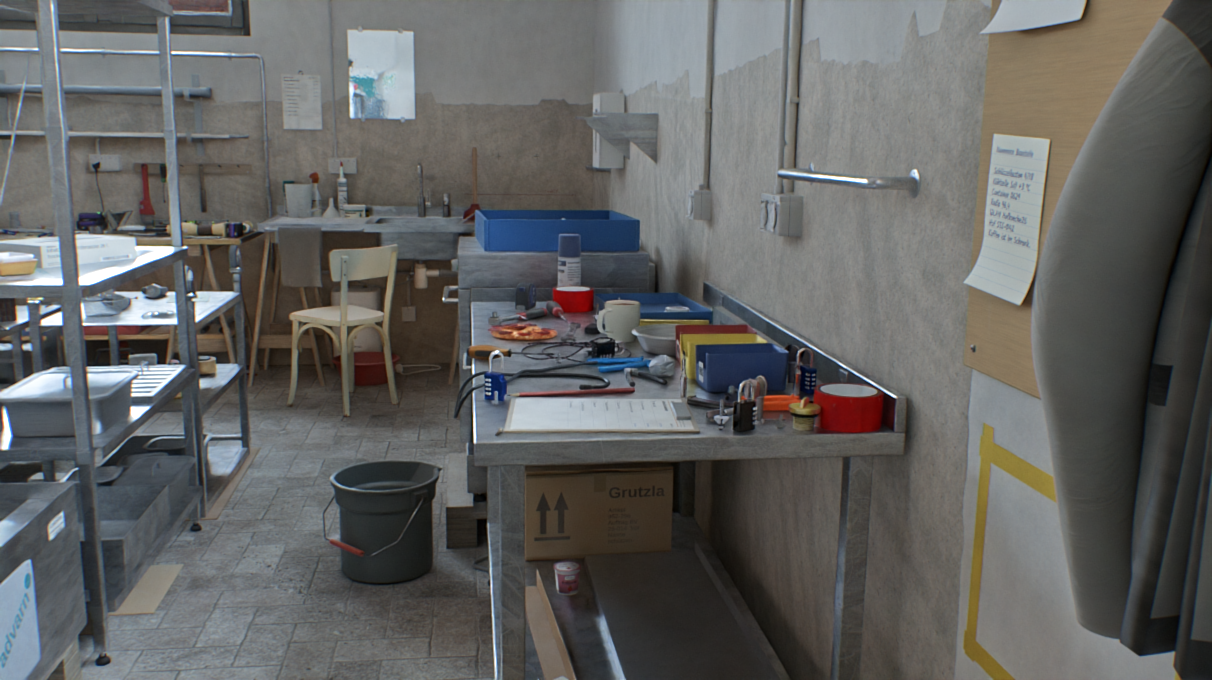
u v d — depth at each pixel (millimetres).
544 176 6342
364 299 6107
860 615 1867
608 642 2454
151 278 6157
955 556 1642
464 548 3546
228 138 6065
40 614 2349
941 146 1673
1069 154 1288
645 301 3126
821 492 2269
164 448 4119
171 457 3585
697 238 3473
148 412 3033
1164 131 859
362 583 3255
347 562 3268
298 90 6055
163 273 6161
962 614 1625
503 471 1731
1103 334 907
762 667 2290
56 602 2440
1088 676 1294
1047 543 1382
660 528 2968
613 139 4875
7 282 2586
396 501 3187
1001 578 1504
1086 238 893
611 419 1816
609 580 2730
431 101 6173
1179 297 903
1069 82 1286
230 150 6079
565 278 3095
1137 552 907
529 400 1940
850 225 2077
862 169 2010
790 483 2490
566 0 6166
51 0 2416
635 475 2926
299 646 2847
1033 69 1367
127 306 3992
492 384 1948
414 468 3471
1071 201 902
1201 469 871
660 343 2374
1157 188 868
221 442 4730
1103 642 1262
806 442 1759
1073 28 1276
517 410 1867
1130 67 880
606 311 2509
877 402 1777
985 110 1495
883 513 1928
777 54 2551
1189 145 863
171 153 3418
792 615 2487
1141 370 933
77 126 5948
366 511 3181
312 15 6000
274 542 3574
